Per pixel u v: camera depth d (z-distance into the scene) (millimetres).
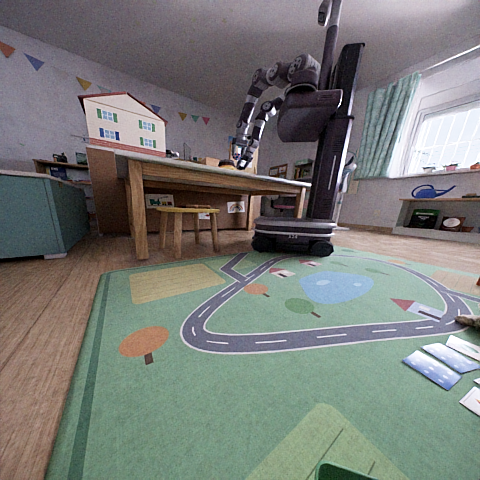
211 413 214
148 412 212
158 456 176
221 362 284
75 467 166
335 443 191
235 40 1889
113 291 494
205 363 281
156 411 213
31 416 206
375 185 2530
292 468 171
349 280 640
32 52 1974
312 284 593
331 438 195
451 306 487
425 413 223
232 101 2990
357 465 175
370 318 417
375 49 1927
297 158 3571
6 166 2078
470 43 1764
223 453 180
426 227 2024
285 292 529
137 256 776
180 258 829
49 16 1719
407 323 404
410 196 2237
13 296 454
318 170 930
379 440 195
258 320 393
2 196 627
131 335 333
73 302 439
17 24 1811
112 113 1143
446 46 1859
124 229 1327
